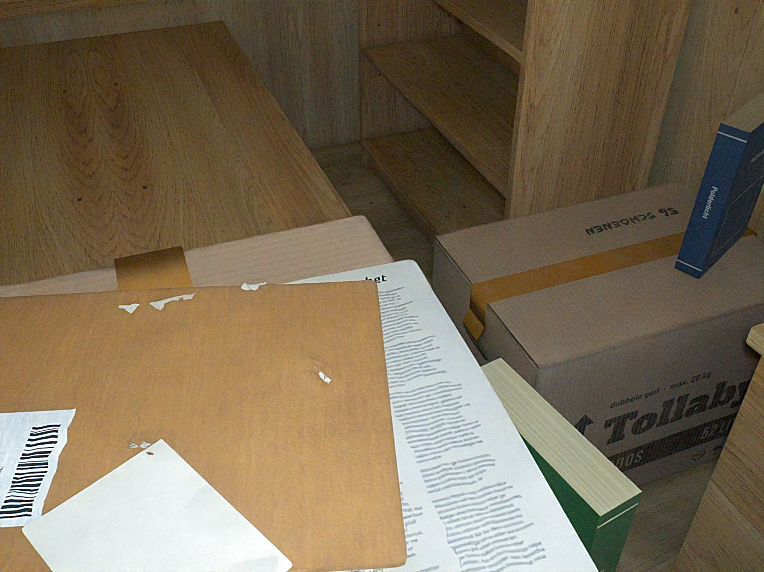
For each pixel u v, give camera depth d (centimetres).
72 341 46.4
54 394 42.9
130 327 47.4
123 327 47.4
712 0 124.3
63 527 36.0
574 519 54.0
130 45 168.1
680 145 139.2
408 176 190.5
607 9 118.5
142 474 38.4
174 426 41.0
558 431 56.9
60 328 47.4
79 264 102.9
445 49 190.5
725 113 127.3
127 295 50.0
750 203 113.9
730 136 98.2
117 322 47.8
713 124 130.4
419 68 180.7
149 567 34.3
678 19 124.7
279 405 42.3
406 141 205.6
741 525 82.4
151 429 40.8
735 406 121.9
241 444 40.0
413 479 38.7
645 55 126.5
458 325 119.4
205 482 38.0
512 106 163.7
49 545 35.2
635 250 117.2
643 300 107.8
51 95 146.9
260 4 191.1
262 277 52.4
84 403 42.3
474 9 137.0
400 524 36.2
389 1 186.8
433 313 49.2
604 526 52.4
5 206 114.7
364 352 45.8
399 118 207.2
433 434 41.1
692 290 109.6
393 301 50.2
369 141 205.6
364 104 200.8
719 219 104.8
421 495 37.9
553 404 102.6
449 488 38.3
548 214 125.7
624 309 106.1
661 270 113.4
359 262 53.8
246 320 48.1
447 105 164.2
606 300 107.8
